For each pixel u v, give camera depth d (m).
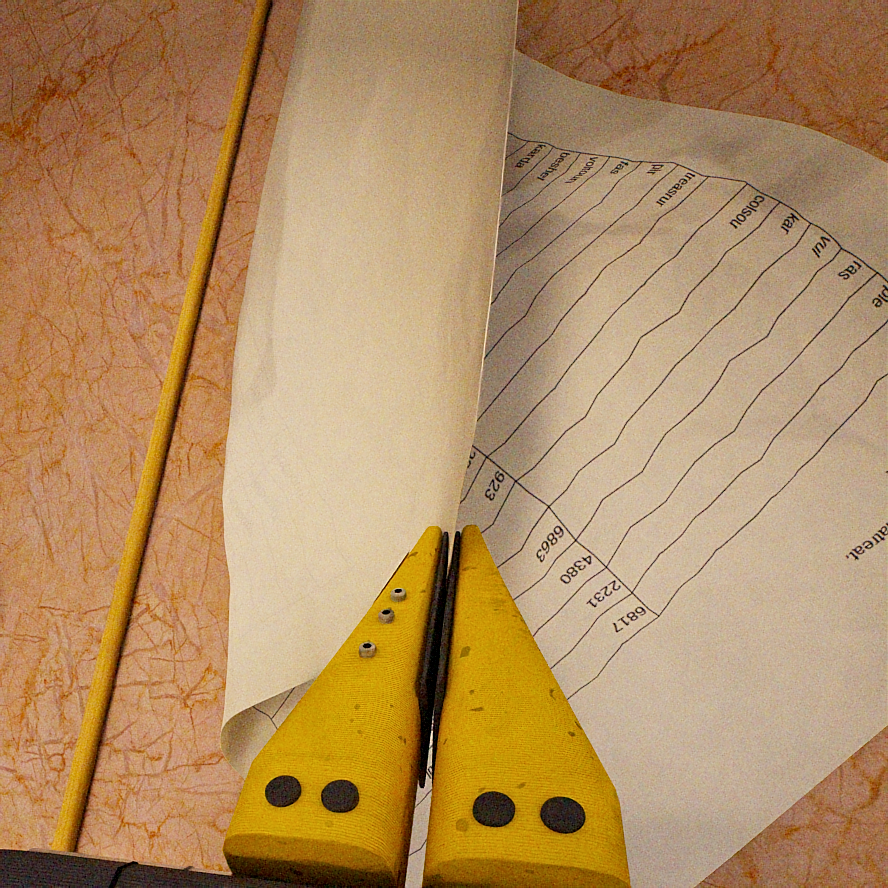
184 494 0.188
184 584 0.189
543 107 0.146
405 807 0.069
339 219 0.104
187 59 0.187
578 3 0.146
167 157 0.190
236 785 0.182
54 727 0.209
